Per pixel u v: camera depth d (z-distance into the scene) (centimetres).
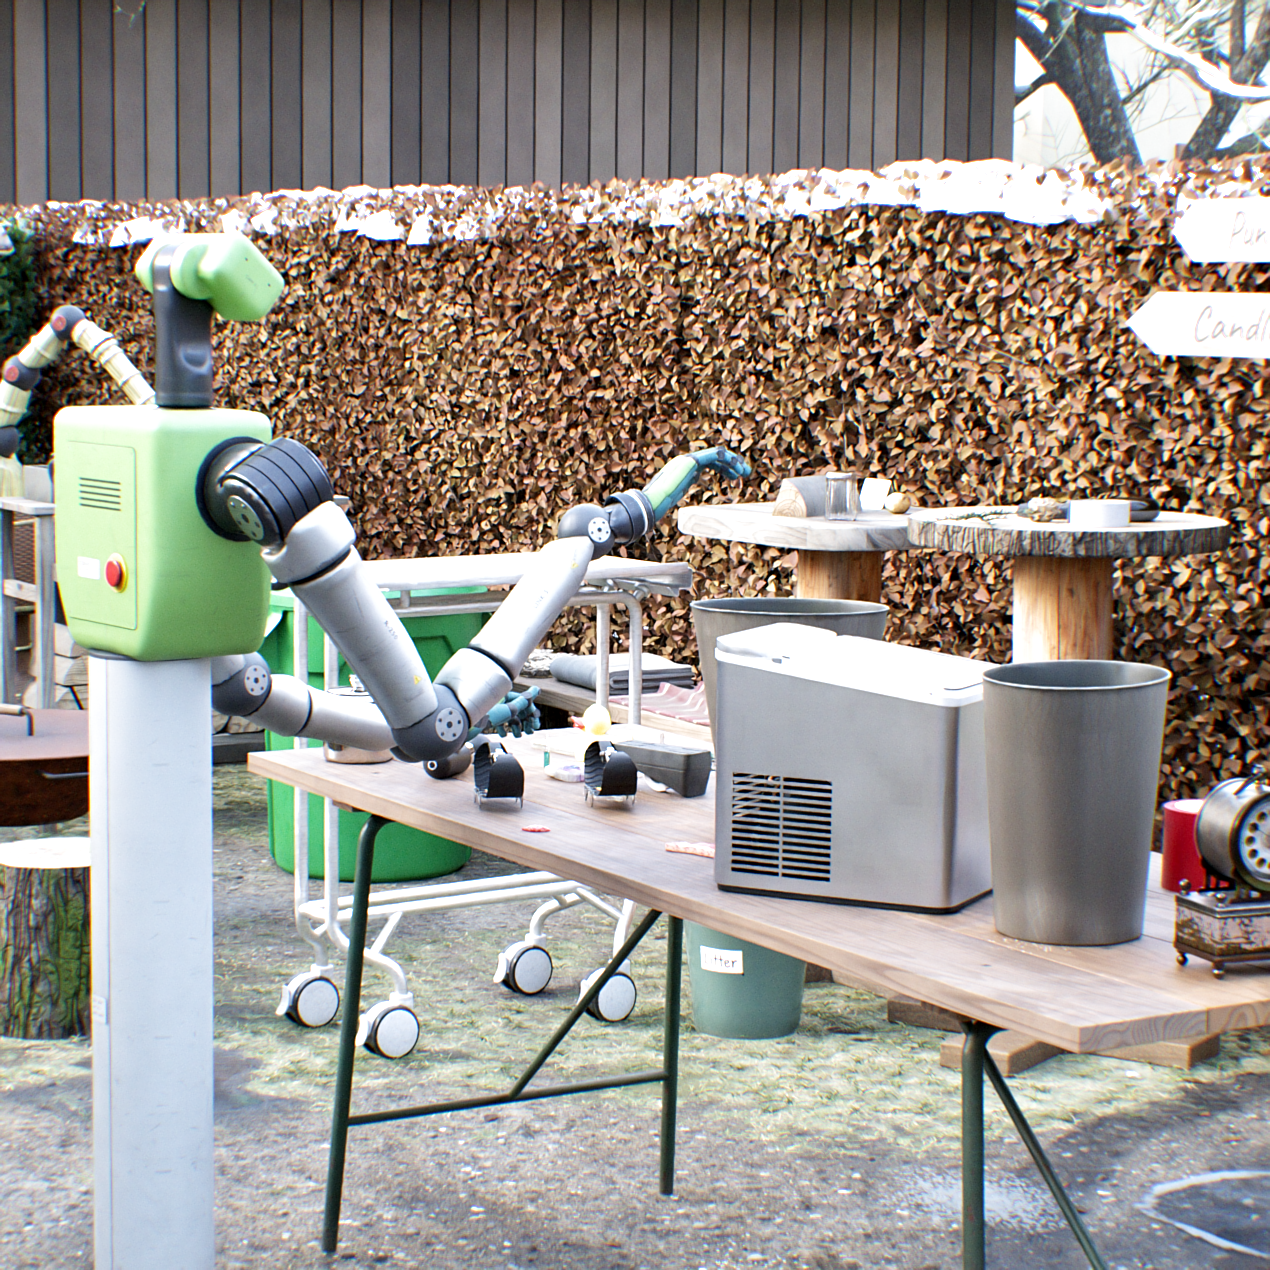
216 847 808.2
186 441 364.4
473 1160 525.0
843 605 425.0
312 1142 534.8
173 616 367.8
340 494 994.7
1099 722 338.1
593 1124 548.0
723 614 411.2
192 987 380.5
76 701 830.7
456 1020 623.4
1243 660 636.8
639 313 877.3
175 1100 380.6
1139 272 650.4
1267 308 577.2
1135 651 705.6
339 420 1002.4
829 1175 518.4
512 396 894.9
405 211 946.9
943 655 380.4
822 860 365.9
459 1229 486.9
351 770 461.4
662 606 860.9
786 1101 564.7
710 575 854.4
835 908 364.0
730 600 426.1
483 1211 496.4
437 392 939.5
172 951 378.2
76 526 379.5
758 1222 492.2
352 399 983.1
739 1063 588.8
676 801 437.2
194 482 365.7
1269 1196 509.1
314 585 362.9
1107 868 342.8
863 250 748.0
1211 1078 584.2
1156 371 655.3
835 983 659.7
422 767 465.0
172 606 367.0
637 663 629.7
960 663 379.2
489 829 413.5
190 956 379.8
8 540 840.5
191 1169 383.0
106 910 378.4
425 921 718.5
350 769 462.4
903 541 629.0
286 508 357.5
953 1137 542.1
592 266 843.6
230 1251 474.8
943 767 358.3
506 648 379.0
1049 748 338.7
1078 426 674.1
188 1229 383.6
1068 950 342.5
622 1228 488.3
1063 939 344.4
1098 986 325.2
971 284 710.6
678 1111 557.1
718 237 791.7
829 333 809.1
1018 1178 517.8
